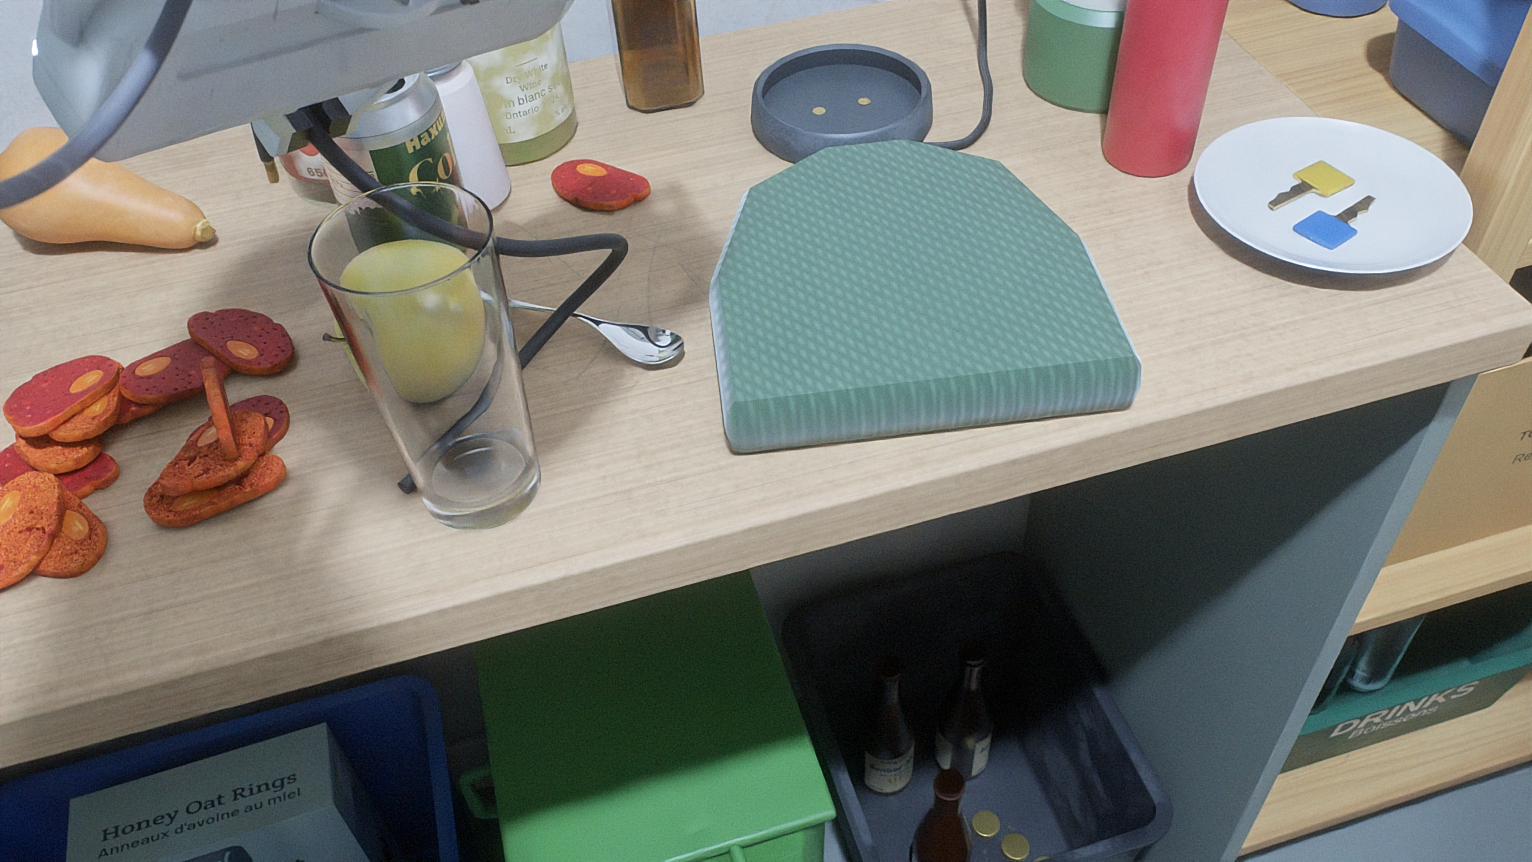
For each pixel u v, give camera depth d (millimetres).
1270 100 787
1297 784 1322
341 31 437
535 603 564
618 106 818
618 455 602
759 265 642
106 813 1127
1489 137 675
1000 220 658
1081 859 1133
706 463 596
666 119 804
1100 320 601
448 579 555
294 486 598
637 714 1059
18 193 273
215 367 582
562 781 1019
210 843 1103
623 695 1073
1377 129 726
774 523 574
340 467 605
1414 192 698
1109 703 1242
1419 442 732
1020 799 1427
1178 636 1104
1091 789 1303
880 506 588
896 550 1402
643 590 580
